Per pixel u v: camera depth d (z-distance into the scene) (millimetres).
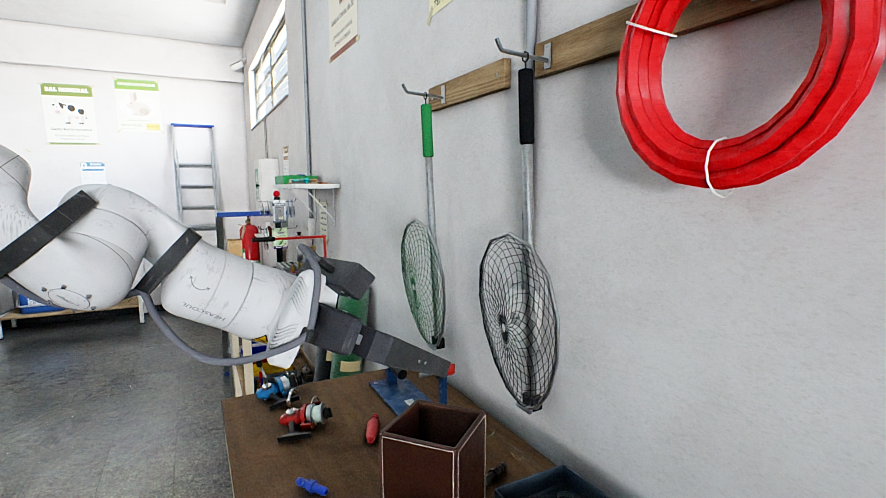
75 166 4858
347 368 1825
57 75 4705
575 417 883
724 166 512
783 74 539
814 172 518
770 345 571
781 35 538
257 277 447
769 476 581
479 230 1139
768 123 487
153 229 409
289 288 450
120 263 370
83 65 4715
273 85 4067
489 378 1142
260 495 817
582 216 835
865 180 479
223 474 2311
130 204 392
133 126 5051
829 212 508
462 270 1225
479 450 750
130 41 4873
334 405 1156
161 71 5030
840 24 413
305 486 820
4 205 319
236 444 980
